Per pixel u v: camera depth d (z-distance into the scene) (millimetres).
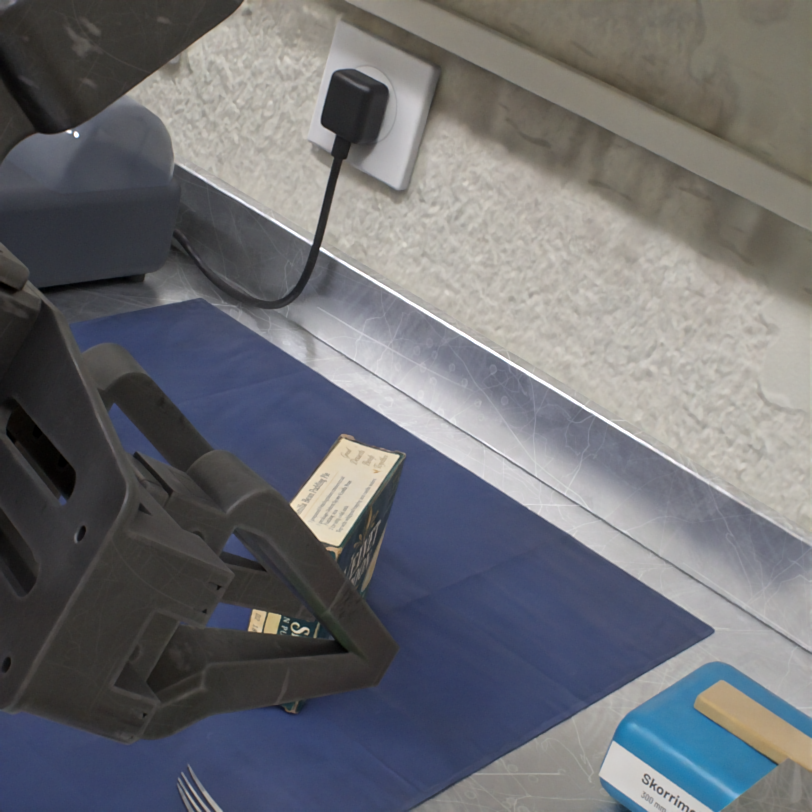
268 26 1127
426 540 933
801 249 917
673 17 938
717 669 794
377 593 871
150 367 1024
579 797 768
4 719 703
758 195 912
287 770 726
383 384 1095
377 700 789
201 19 291
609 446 998
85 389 281
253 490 310
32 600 268
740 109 924
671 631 919
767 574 947
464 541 944
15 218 1016
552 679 846
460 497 988
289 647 349
